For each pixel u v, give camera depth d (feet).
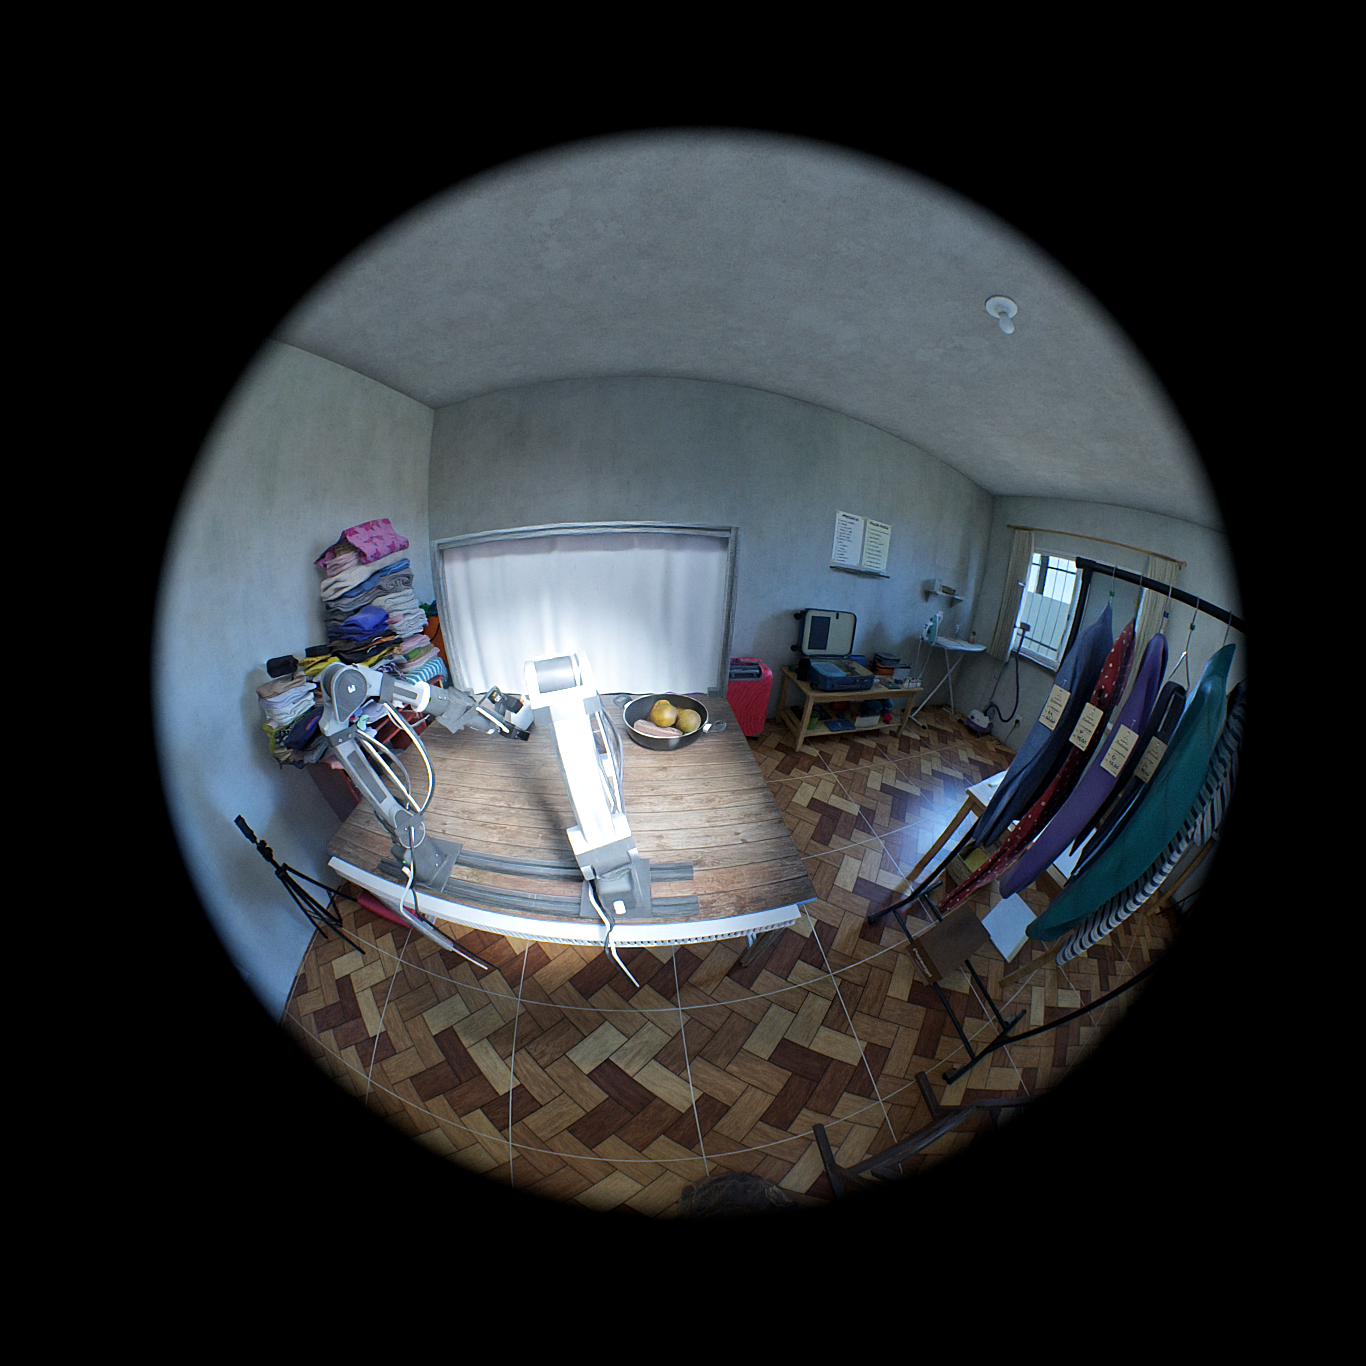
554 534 2.902
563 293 1.588
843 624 6.912
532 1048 1.161
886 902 3.074
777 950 2.657
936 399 3.035
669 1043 1.545
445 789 1.981
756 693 6.389
